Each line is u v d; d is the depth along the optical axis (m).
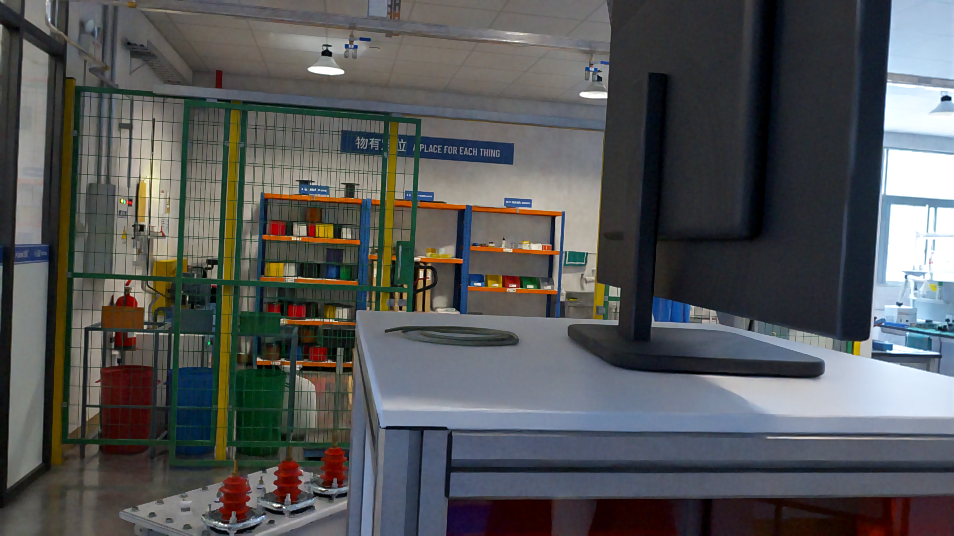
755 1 0.535
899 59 6.330
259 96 4.637
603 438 0.464
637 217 0.717
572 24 5.891
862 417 0.493
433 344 0.725
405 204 8.242
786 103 0.514
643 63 0.794
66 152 4.522
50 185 4.445
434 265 8.862
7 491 3.938
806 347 0.871
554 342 0.792
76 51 4.706
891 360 5.618
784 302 0.503
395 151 4.845
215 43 7.086
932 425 0.502
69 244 4.556
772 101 0.536
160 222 7.191
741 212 0.539
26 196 4.051
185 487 4.325
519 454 0.455
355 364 0.995
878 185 0.435
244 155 4.705
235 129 4.678
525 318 1.042
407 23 3.982
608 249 0.991
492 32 4.058
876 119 0.433
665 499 0.496
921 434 0.503
